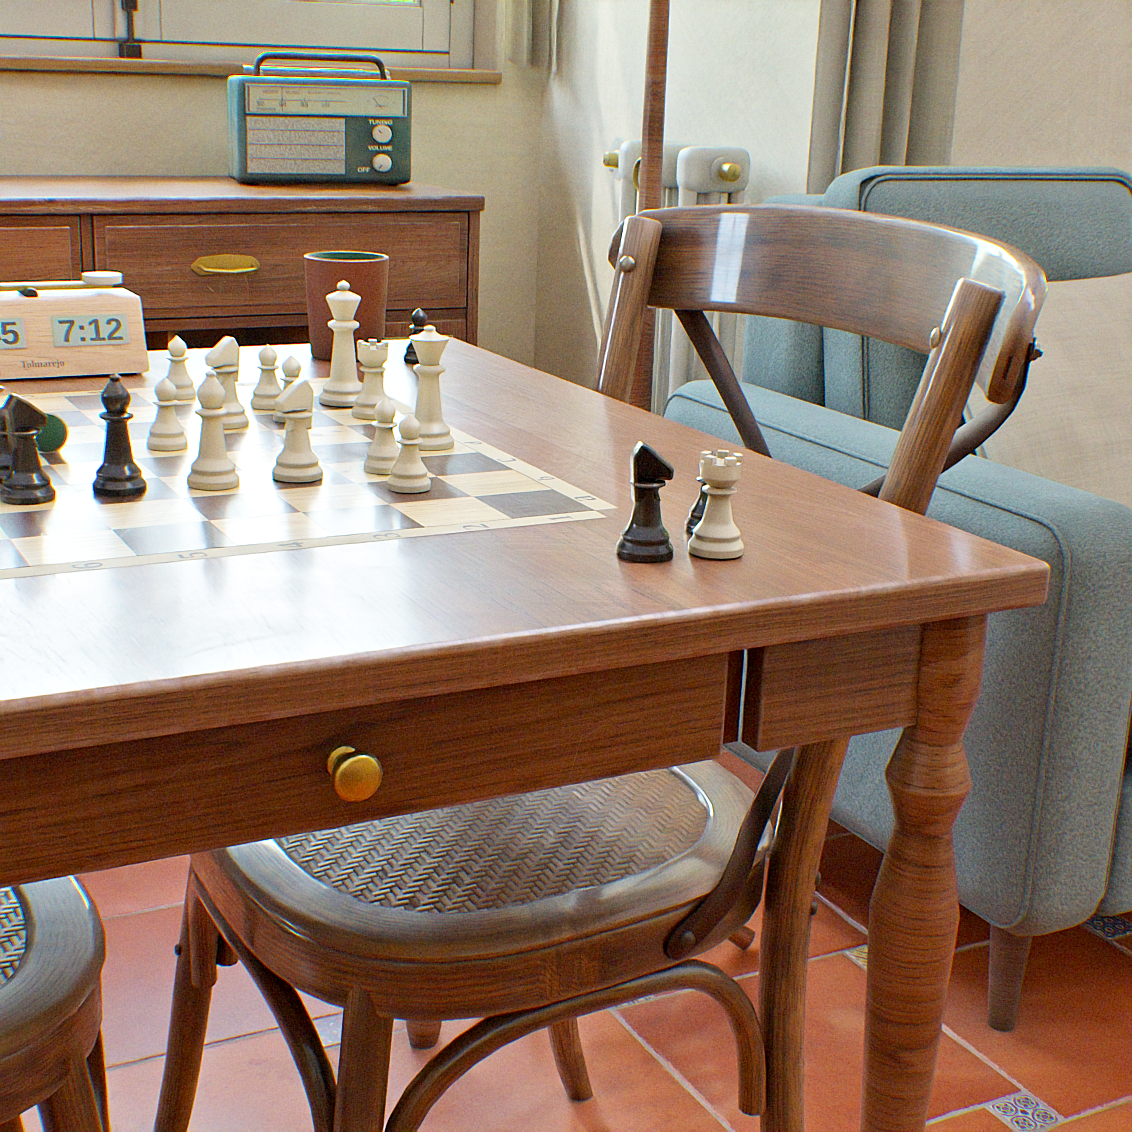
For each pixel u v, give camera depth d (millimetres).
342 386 1299
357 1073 1101
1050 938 2070
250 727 784
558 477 1106
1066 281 2177
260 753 790
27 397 1291
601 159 3126
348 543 940
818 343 2192
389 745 821
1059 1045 1841
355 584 868
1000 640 1716
